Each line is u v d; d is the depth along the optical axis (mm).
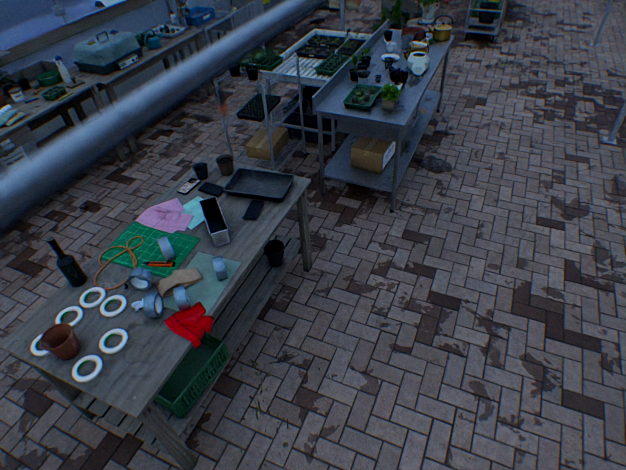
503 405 2293
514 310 2751
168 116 4963
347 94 3288
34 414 2355
